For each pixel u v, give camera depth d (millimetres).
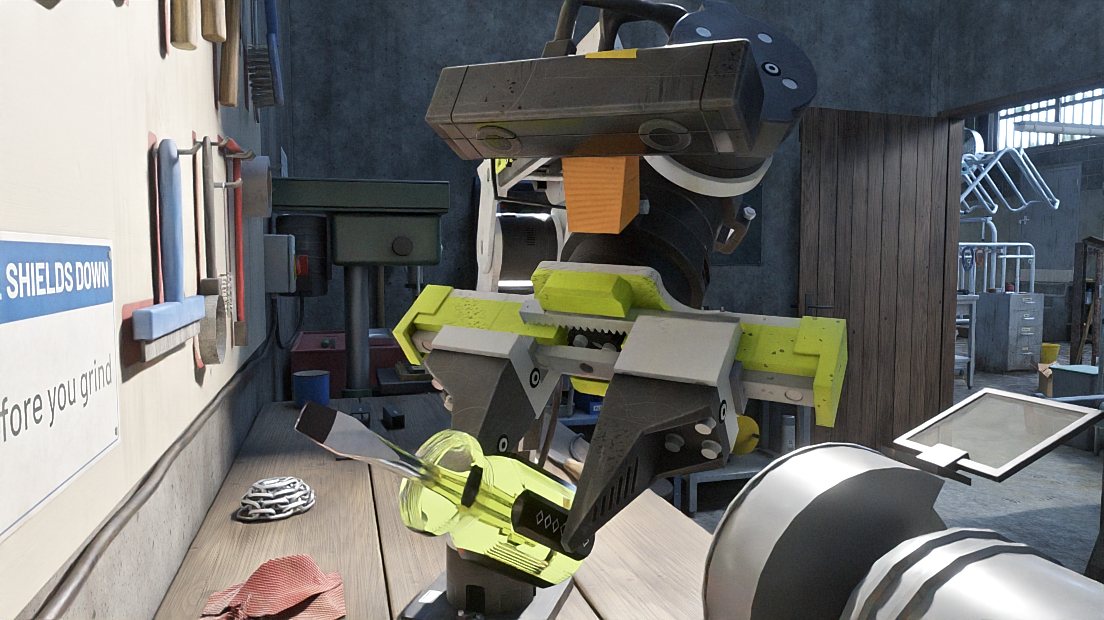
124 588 665
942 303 4301
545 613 725
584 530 239
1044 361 8218
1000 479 431
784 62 294
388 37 3446
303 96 3361
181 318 725
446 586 784
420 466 221
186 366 852
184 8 765
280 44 2731
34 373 420
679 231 304
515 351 287
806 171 3871
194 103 934
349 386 2239
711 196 334
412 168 3515
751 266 4048
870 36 4162
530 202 570
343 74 3402
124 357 607
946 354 4339
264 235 1879
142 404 661
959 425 5509
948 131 4234
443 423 1622
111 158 585
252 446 1427
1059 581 323
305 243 2135
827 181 3920
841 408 4047
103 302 545
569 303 285
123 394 604
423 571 858
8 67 404
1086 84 3407
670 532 976
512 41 3607
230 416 1317
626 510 1062
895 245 4105
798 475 445
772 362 256
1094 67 3371
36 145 439
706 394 243
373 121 3452
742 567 426
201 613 758
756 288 4065
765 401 4061
